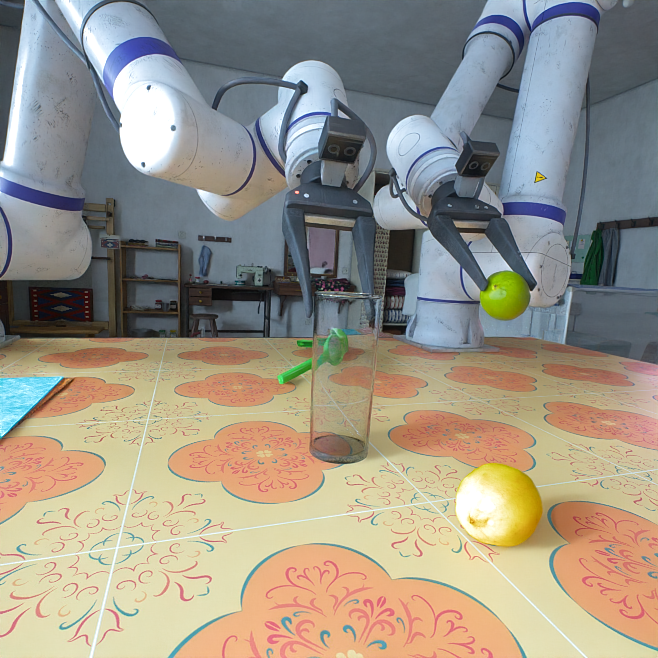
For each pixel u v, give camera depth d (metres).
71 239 0.894
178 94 0.455
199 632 0.213
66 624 0.214
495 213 0.605
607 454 0.460
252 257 5.272
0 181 0.791
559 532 0.313
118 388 0.599
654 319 2.625
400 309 5.539
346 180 0.537
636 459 0.451
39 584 0.238
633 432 0.533
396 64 4.568
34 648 0.200
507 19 0.943
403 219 0.872
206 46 4.404
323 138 0.445
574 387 0.742
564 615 0.236
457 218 0.599
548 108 0.866
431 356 0.950
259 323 5.430
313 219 0.488
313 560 0.269
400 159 0.707
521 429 0.522
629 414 0.605
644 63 4.287
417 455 0.432
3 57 4.262
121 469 0.371
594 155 5.311
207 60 4.708
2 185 0.791
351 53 4.386
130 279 4.637
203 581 0.247
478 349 1.033
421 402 0.609
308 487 0.358
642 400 0.682
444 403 0.610
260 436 0.458
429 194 0.643
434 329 1.028
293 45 4.289
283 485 0.359
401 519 0.319
